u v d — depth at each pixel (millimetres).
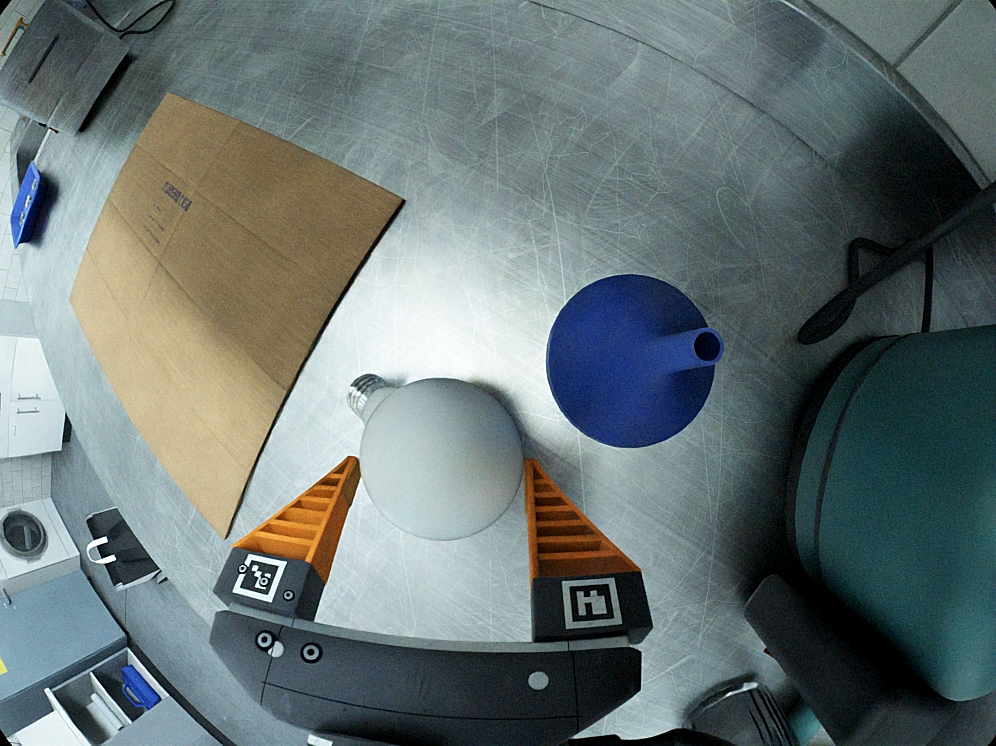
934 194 133
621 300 189
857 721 68
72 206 318
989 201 54
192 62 283
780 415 207
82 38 203
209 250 258
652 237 219
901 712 56
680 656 212
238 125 259
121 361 276
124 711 1108
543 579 123
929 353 115
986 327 86
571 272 225
